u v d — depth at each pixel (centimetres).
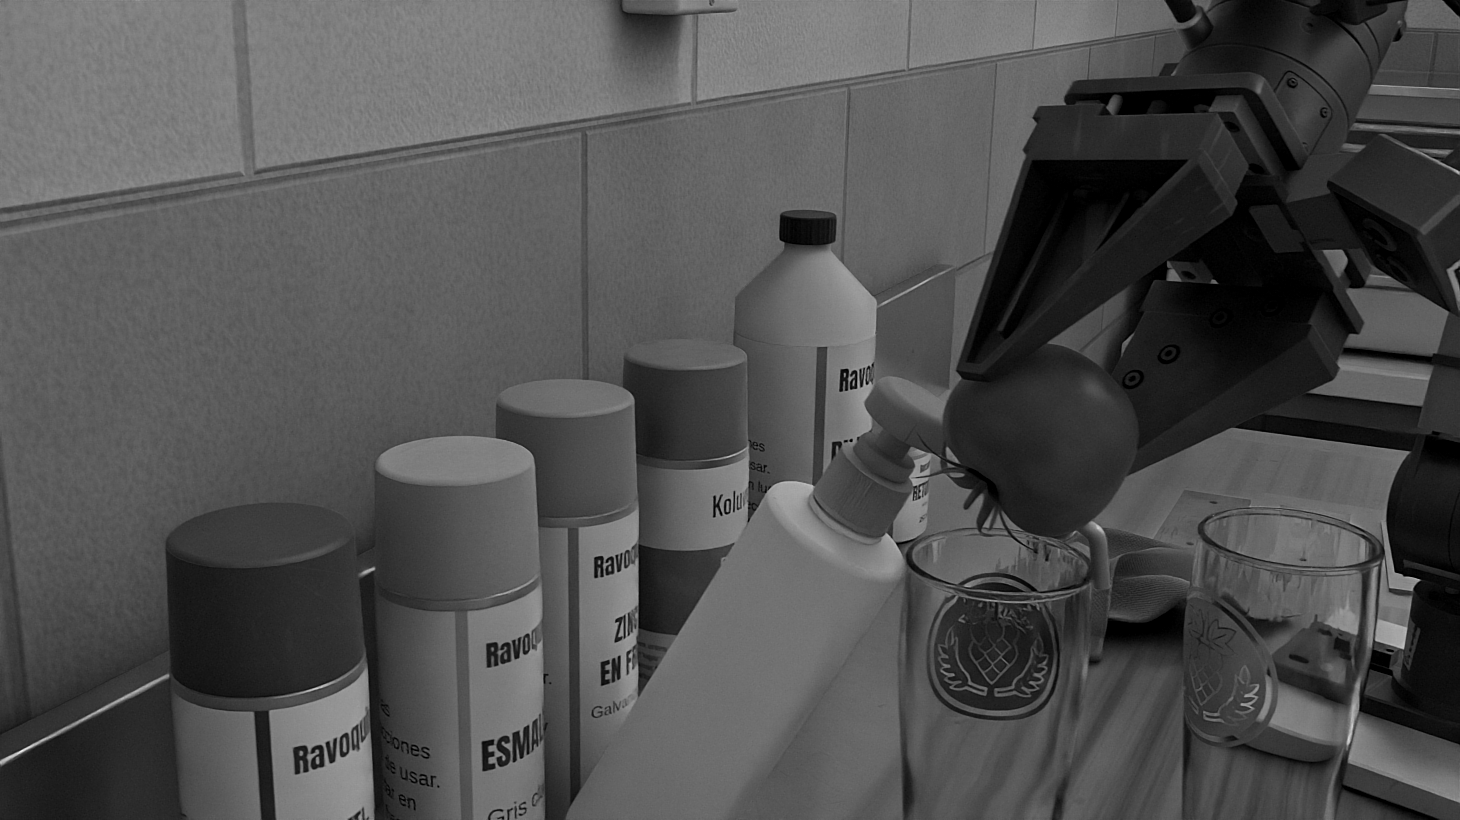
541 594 64.6
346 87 69.4
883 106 130.6
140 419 61.0
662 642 81.3
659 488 79.1
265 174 65.5
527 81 82.3
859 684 89.7
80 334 57.8
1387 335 216.9
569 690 72.5
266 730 53.1
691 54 98.5
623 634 73.3
